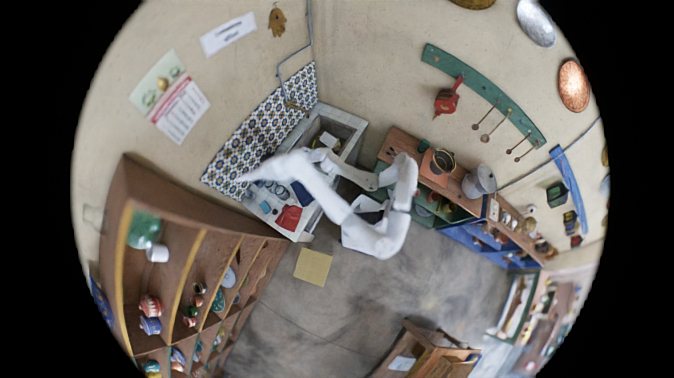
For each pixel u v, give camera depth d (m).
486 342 1.150
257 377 1.054
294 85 1.034
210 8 0.220
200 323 0.544
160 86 0.268
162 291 0.343
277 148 1.276
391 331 1.453
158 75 0.232
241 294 1.187
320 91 1.344
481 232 1.391
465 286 1.608
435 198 1.434
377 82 0.999
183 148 0.520
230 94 0.631
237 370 1.047
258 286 1.531
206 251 0.723
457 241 1.803
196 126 0.540
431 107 0.936
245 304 1.175
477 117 0.761
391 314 1.538
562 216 0.519
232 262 0.996
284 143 1.297
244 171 1.024
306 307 1.562
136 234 0.313
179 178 0.554
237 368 1.066
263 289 1.538
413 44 0.629
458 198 1.083
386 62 0.824
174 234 0.449
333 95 1.321
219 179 0.827
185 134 0.498
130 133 0.220
